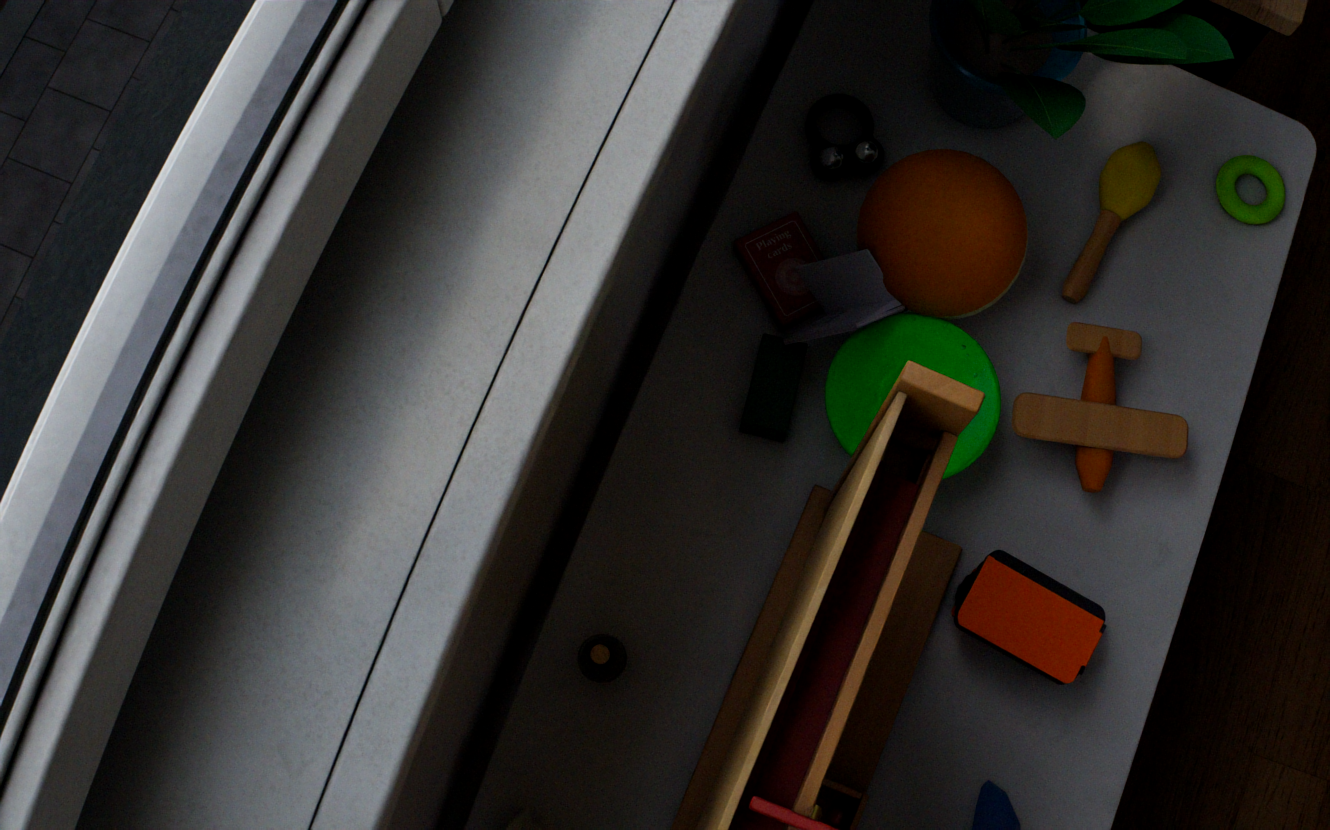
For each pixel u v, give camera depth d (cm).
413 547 75.6
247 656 72.6
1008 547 131.2
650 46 84.2
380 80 71.4
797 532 126.3
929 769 125.8
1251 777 178.2
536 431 78.4
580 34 83.3
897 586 88.8
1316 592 184.9
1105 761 129.0
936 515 130.5
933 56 131.2
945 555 128.5
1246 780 178.0
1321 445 189.2
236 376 67.6
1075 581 131.8
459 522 76.4
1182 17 117.0
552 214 80.8
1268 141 145.3
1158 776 175.9
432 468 76.7
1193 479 136.1
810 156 135.0
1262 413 188.4
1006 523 131.7
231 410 68.5
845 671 88.1
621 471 125.7
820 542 108.6
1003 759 127.3
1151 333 138.3
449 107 80.8
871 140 134.7
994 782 126.7
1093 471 129.4
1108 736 129.6
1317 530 186.6
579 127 82.2
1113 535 133.4
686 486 126.6
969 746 126.9
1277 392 189.4
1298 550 185.6
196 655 72.0
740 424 128.6
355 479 75.7
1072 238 138.6
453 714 106.5
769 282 129.8
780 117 135.2
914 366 86.6
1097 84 142.6
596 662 112.2
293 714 72.5
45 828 60.9
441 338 78.2
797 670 86.2
